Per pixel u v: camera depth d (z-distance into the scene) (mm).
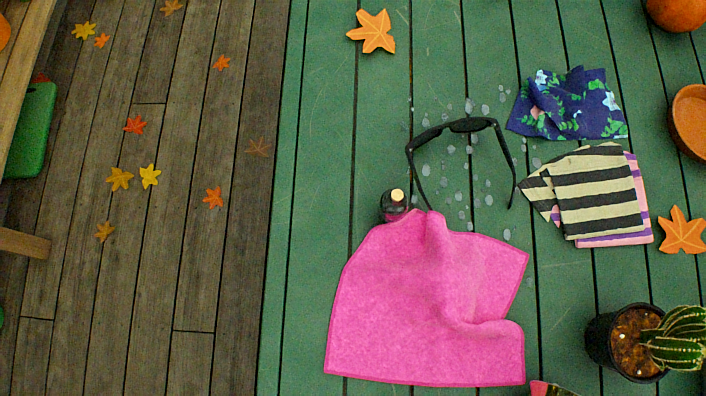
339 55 685
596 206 596
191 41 1560
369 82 671
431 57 683
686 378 544
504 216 610
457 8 709
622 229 584
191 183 1419
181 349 1265
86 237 1360
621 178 606
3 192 1406
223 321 1287
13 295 1307
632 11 711
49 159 1438
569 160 625
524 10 709
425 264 552
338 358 557
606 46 690
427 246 573
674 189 620
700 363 383
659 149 638
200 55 1543
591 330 545
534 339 564
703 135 636
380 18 698
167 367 1253
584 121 645
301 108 659
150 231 1364
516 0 715
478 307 569
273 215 613
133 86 1512
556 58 682
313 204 617
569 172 614
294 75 675
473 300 547
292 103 661
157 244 1353
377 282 568
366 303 576
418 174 629
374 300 577
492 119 603
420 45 689
